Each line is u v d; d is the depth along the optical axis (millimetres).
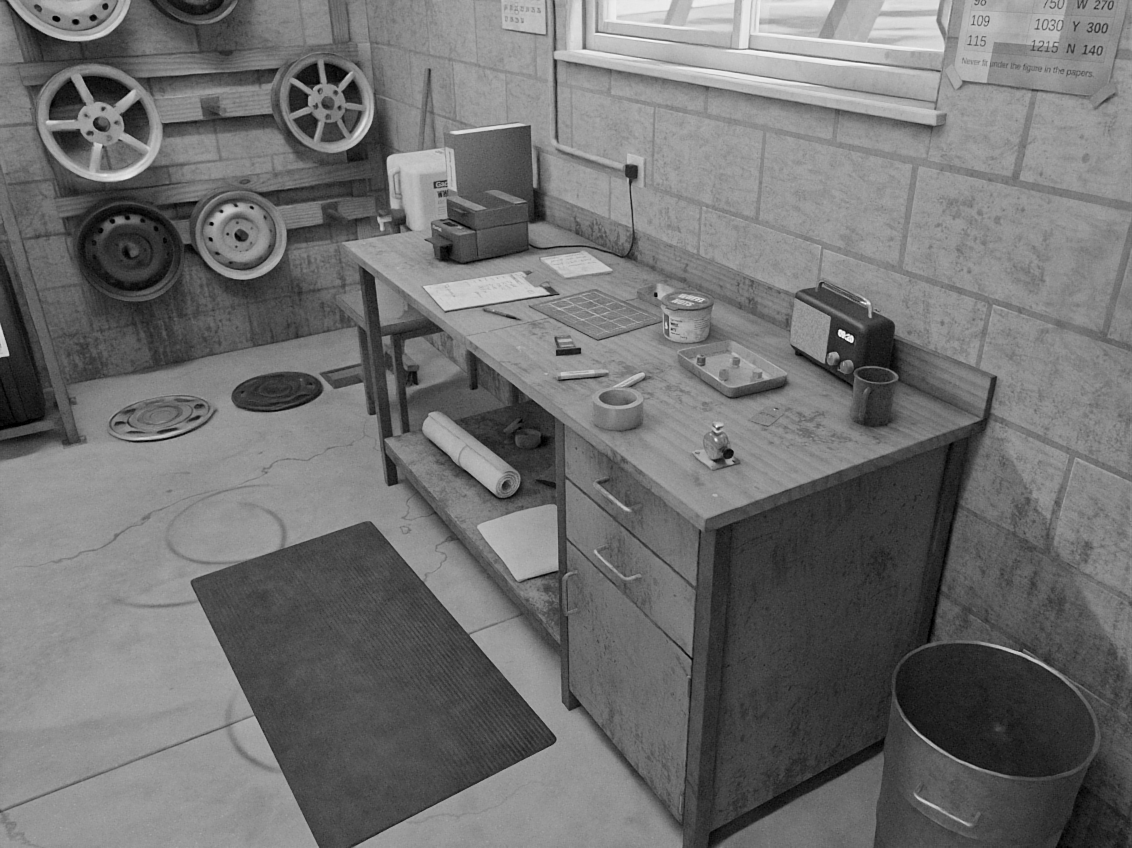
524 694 2448
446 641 2631
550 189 3176
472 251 2781
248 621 2725
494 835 2065
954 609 2058
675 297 2243
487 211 2759
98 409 4009
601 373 2048
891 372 1823
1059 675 1776
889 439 1776
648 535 1806
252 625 2709
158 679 2524
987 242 1765
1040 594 1854
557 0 2854
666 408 1910
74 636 2688
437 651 2595
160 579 2922
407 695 2445
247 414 3942
